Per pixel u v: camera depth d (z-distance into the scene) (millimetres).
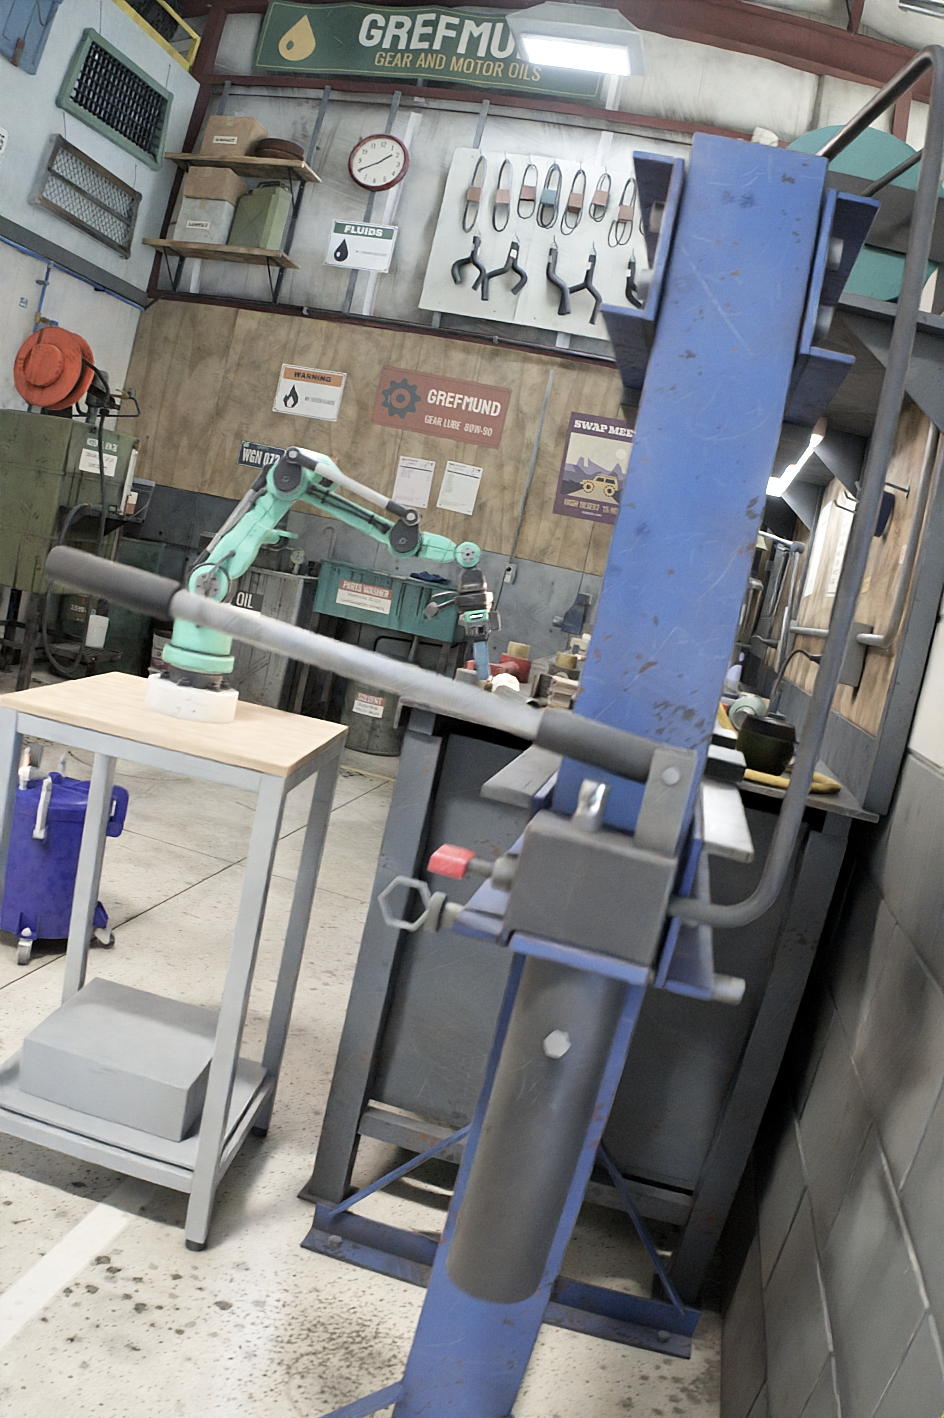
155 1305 1485
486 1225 823
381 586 5996
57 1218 1630
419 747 1753
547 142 6313
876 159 1670
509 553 6465
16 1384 1241
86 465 5469
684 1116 1773
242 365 6723
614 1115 1800
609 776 871
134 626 6543
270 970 2880
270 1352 1441
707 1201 1716
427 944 1845
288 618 6091
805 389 912
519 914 790
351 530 6665
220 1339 1446
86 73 5372
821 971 1812
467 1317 945
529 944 785
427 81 6397
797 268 798
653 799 778
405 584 5965
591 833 797
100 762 1985
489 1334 942
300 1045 2483
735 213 804
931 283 2124
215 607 855
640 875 767
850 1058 1432
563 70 6092
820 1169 1401
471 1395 953
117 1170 1637
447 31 6187
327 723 1939
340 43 6379
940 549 1534
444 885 1828
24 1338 1334
